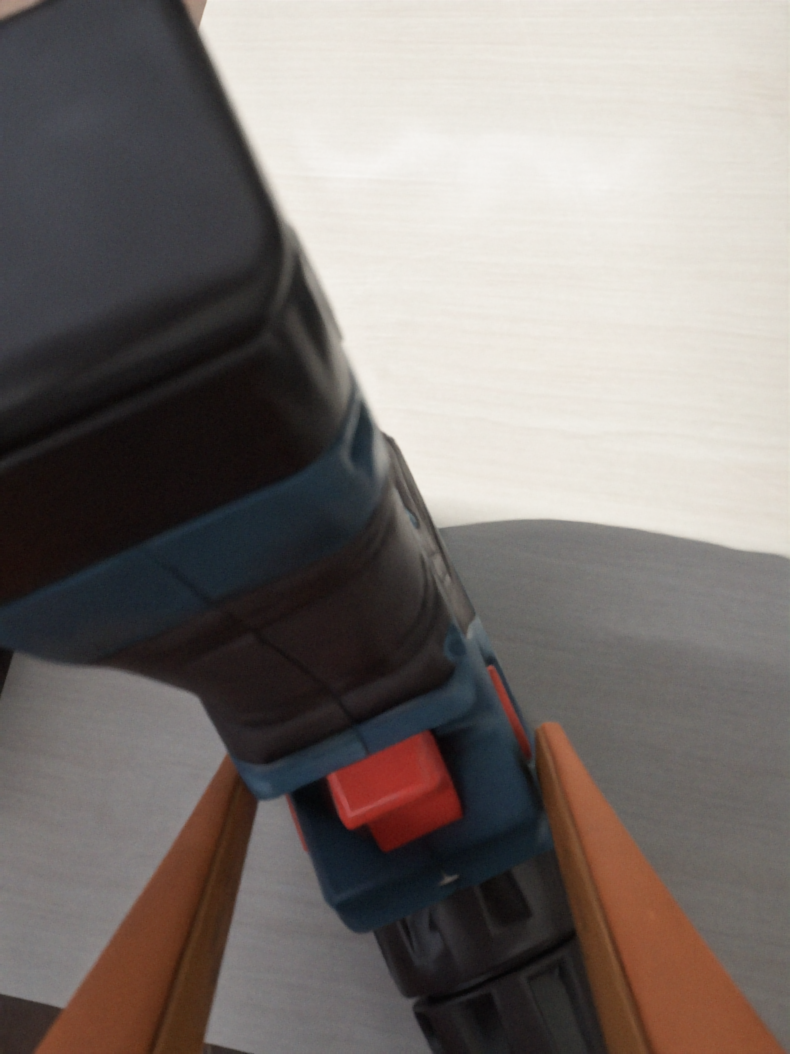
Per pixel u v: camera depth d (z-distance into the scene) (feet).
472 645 0.526
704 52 0.907
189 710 0.771
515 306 0.848
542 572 0.758
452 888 0.530
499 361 0.831
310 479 0.237
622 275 0.839
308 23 1.013
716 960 0.343
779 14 0.906
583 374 0.812
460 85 0.947
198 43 0.217
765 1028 0.312
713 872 0.661
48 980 0.717
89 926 0.725
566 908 0.549
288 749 0.430
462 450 0.808
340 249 0.904
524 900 0.536
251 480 0.226
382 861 0.498
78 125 0.210
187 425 0.198
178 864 0.413
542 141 0.905
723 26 0.913
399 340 0.857
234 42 1.023
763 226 0.831
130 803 0.753
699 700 0.702
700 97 0.890
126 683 0.789
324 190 0.932
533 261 0.861
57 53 0.223
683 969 0.337
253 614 0.300
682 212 0.850
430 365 0.842
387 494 0.301
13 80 0.222
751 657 0.706
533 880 0.544
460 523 0.785
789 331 0.792
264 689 0.376
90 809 0.757
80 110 0.212
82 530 0.217
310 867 0.711
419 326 0.858
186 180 0.195
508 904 0.536
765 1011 0.628
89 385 0.183
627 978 0.339
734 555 0.735
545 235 0.868
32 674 0.807
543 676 0.729
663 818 0.679
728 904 0.653
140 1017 0.328
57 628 0.253
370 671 0.411
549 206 0.878
